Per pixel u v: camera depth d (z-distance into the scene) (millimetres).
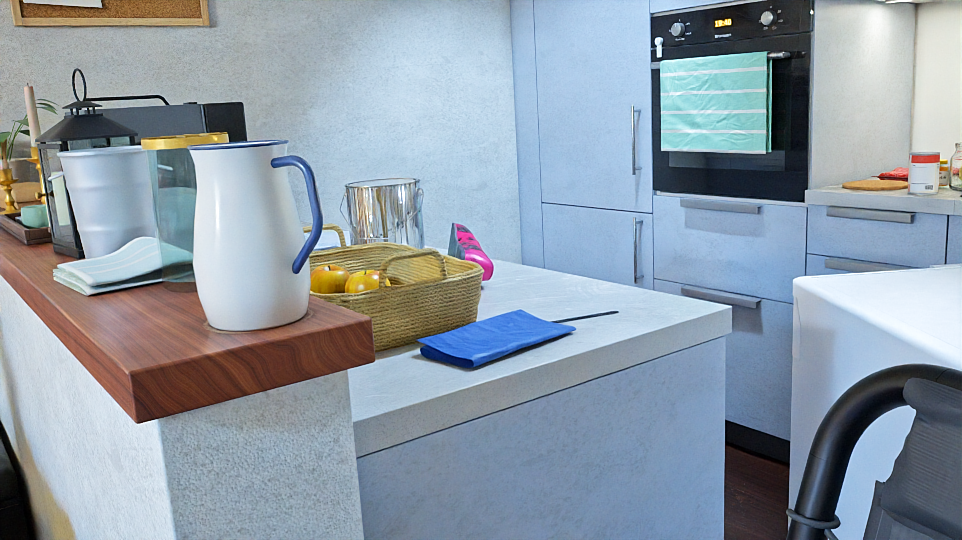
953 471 386
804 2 2297
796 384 1595
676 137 2665
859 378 1340
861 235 2277
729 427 2852
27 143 2363
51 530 1578
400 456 862
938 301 1352
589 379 1017
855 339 1345
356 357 763
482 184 3358
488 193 3382
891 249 2215
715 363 1166
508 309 1224
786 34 2391
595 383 1024
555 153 3244
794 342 1590
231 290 726
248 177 720
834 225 2338
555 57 3152
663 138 2709
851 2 2399
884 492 426
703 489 1189
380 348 1048
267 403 737
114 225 1101
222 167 716
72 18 2373
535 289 1341
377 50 2994
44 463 1467
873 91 2535
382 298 1027
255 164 722
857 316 1331
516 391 947
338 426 784
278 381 719
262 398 734
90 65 2434
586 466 1034
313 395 764
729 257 2653
